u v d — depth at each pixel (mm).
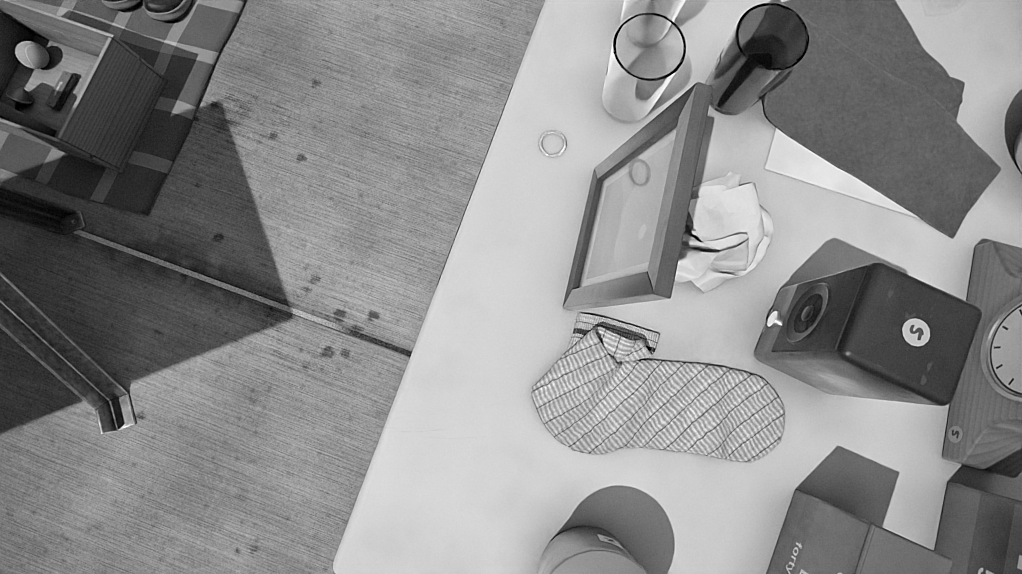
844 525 457
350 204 1355
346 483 1258
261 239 1343
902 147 578
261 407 1284
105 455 1268
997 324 526
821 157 595
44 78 1384
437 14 1430
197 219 1350
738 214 539
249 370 1296
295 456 1267
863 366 410
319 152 1375
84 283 1327
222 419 1280
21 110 1370
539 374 564
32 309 1116
